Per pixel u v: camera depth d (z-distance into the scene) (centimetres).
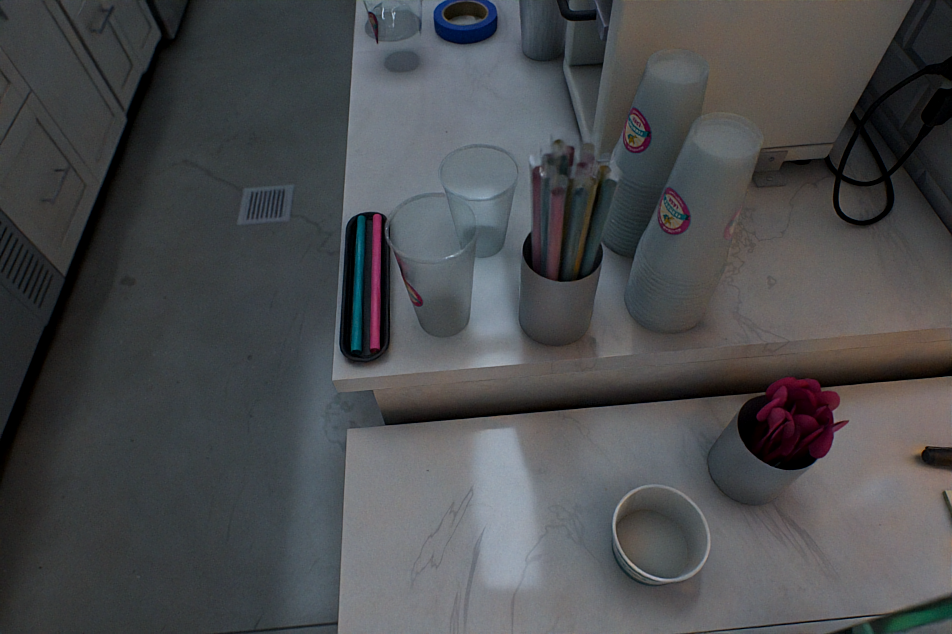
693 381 75.6
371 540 66.1
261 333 182.7
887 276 74.1
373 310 71.4
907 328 69.8
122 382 174.3
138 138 236.8
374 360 69.3
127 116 240.1
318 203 213.6
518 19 109.4
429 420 78.4
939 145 79.0
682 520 64.2
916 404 73.5
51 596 141.8
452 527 66.6
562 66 100.8
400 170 87.4
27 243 168.8
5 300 158.8
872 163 85.6
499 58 102.6
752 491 64.1
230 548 147.0
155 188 220.3
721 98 74.5
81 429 166.1
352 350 68.5
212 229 207.8
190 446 162.4
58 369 177.4
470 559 64.7
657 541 64.6
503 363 68.6
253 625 137.2
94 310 189.3
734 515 66.5
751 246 77.5
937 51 78.1
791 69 71.9
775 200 82.0
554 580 63.3
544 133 91.2
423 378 69.3
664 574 62.7
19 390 170.4
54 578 144.1
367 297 74.0
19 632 137.6
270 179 221.4
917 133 82.6
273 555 145.8
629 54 68.6
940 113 70.4
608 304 72.9
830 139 81.3
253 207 213.2
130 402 170.5
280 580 142.5
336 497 153.4
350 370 68.6
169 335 183.2
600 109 75.7
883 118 88.8
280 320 185.2
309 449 161.0
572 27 88.7
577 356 68.9
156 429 165.5
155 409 169.0
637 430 72.6
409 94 97.6
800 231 78.7
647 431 72.4
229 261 199.4
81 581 143.6
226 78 258.1
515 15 110.2
